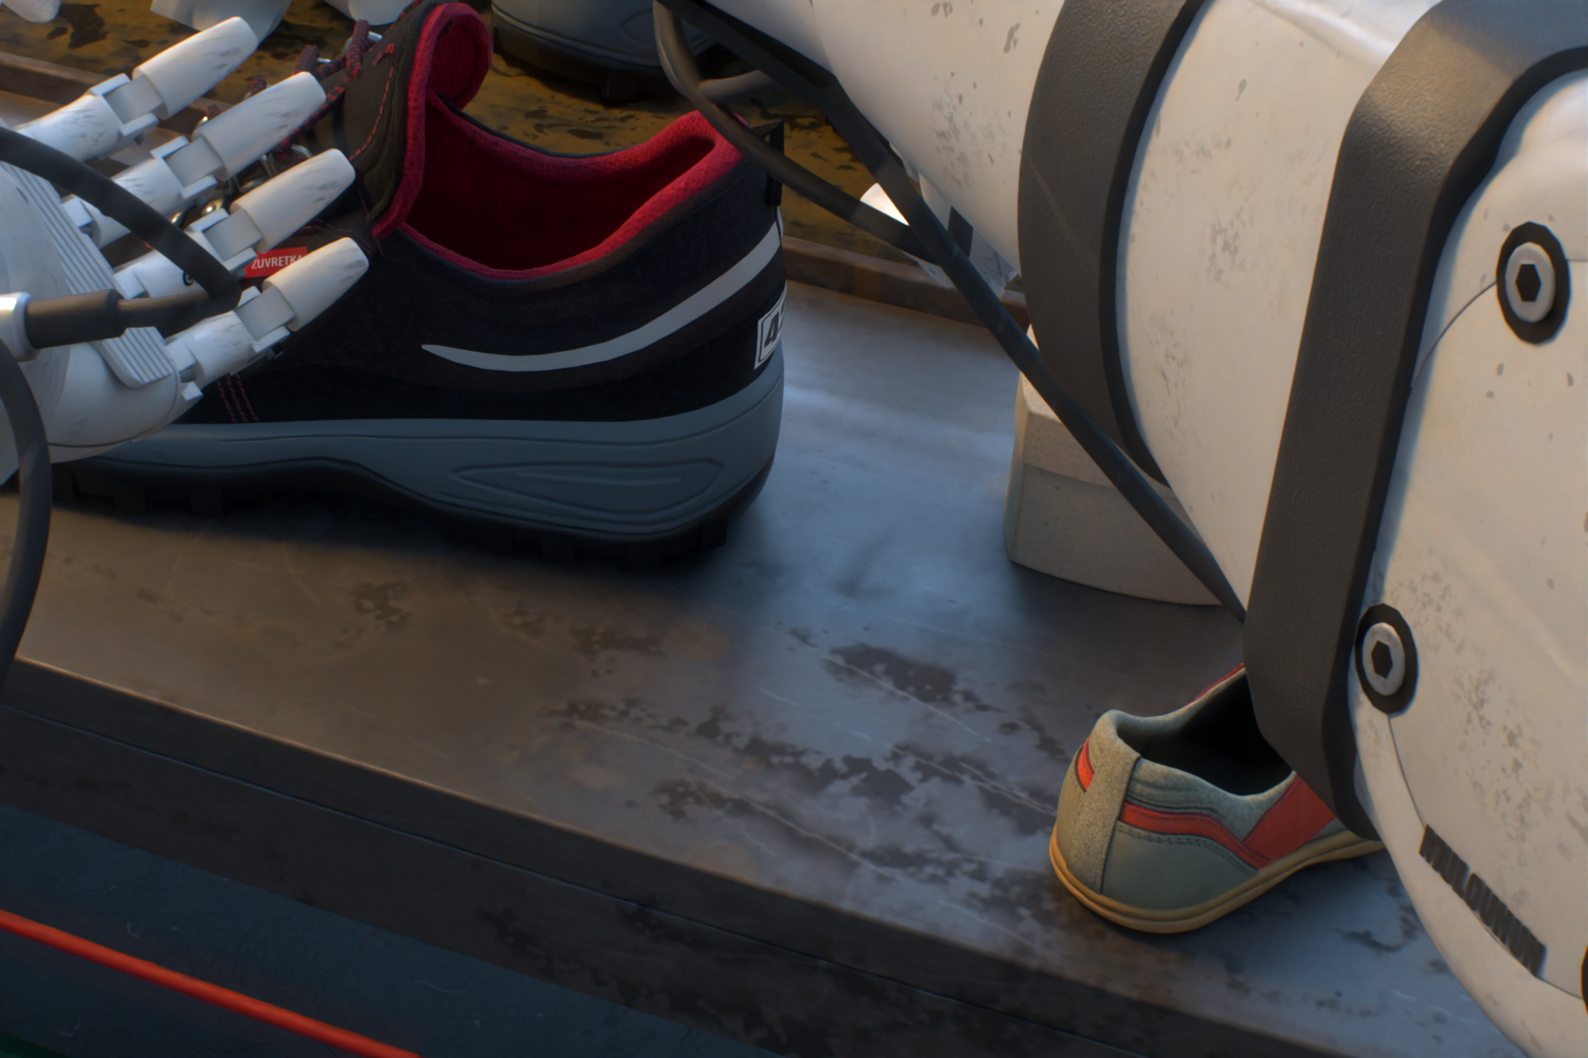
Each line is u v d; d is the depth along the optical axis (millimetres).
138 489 878
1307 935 766
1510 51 260
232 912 1812
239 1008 844
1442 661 268
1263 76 303
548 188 893
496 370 842
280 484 876
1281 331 295
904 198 517
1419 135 264
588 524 865
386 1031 1738
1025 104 350
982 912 767
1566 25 263
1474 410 260
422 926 827
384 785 801
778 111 1113
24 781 856
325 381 853
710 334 835
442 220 908
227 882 1833
